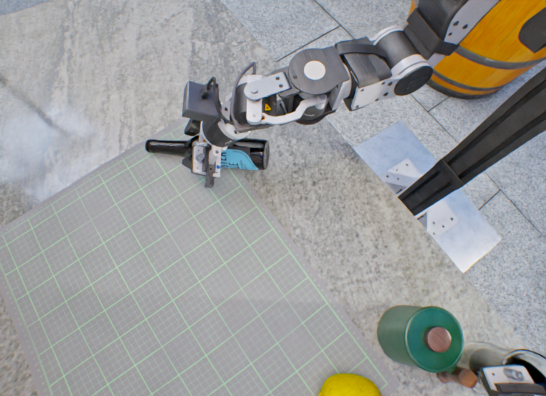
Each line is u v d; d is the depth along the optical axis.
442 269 0.563
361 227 0.587
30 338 0.512
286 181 0.616
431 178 0.674
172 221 0.583
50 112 0.661
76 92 0.678
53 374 0.495
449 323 0.430
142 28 0.740
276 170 0.623
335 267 0.562
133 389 0.490
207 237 0.574
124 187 0.604
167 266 0.556
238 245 0.570
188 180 0.610
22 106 0.666
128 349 0.510
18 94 0.676
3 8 1.777
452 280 0.557
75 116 0.658
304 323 0.528
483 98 1.618
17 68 0.700
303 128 0.656
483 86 1.477
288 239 0.575
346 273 0.559
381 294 0.548
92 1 0.772
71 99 0.672
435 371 0.409
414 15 0.429
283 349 0.515
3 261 0.553
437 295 0.548
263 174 0.620
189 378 0.498
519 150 1.519
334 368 0.506
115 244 0.568
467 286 0.553
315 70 0.413
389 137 0.994
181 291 0.542
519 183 1.460
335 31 1.748
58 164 0.621
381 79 0.427
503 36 1.173
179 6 0.765
